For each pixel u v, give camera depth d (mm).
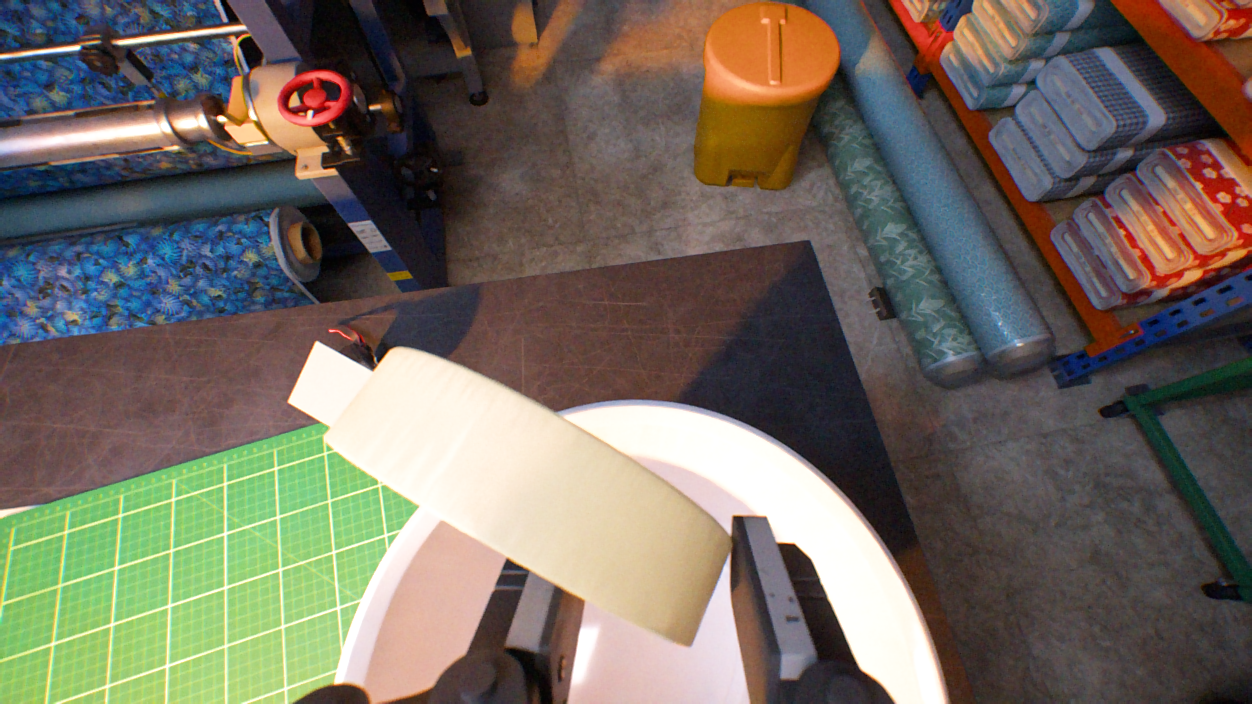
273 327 601
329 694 67
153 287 1033
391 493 520
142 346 592
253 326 601
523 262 1548
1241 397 1359
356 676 236
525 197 1649
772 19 1380
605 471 79
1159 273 1102
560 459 78
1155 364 1399
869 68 1523
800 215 1612
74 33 964
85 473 533
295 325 602
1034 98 1331
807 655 72
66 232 1152
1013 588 1177
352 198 942
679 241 1575
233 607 478
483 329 598
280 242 1039
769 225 1597
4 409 562
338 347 590
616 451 81
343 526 507
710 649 461
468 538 310
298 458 535
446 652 323
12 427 553
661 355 583
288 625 472
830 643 79
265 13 748
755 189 1656
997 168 1489
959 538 1221
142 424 554
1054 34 1321
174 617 475
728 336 592
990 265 1227
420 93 1845
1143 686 1098
